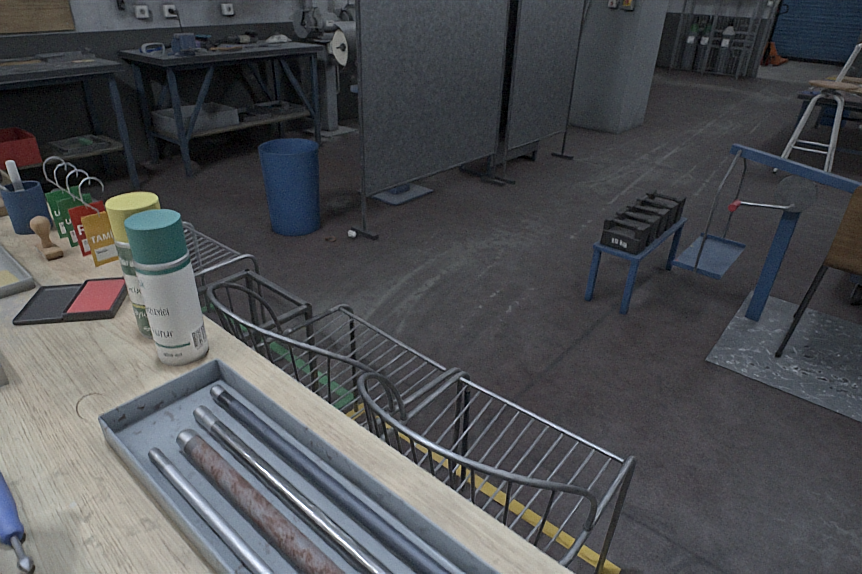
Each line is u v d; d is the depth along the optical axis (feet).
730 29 31.933
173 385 2.127
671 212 8.529
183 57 12.129
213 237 10.402
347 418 2.120
